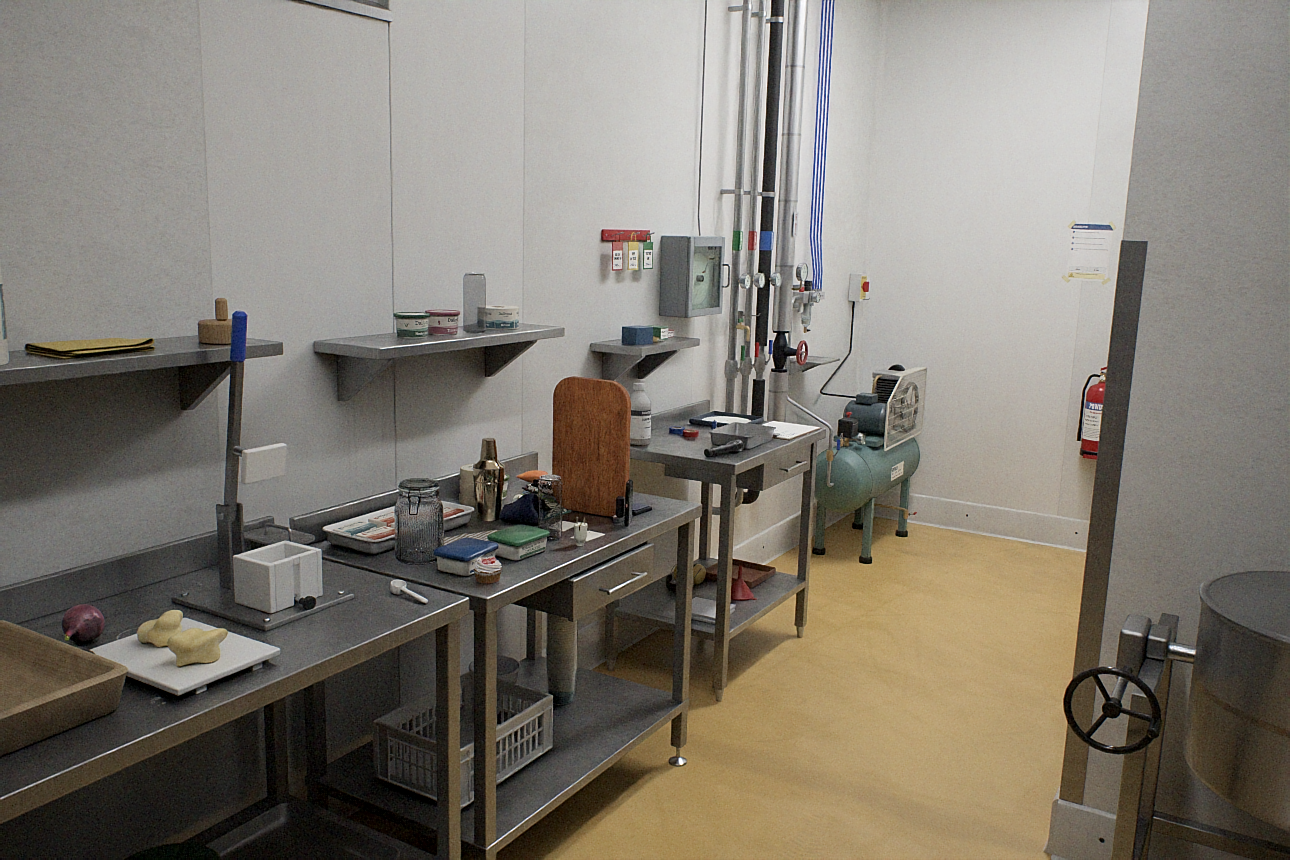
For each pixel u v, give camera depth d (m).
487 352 3.407
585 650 4.130
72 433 2.278
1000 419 6.063
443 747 2.418
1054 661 4.376
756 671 4.191
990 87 5.827
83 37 2.195
